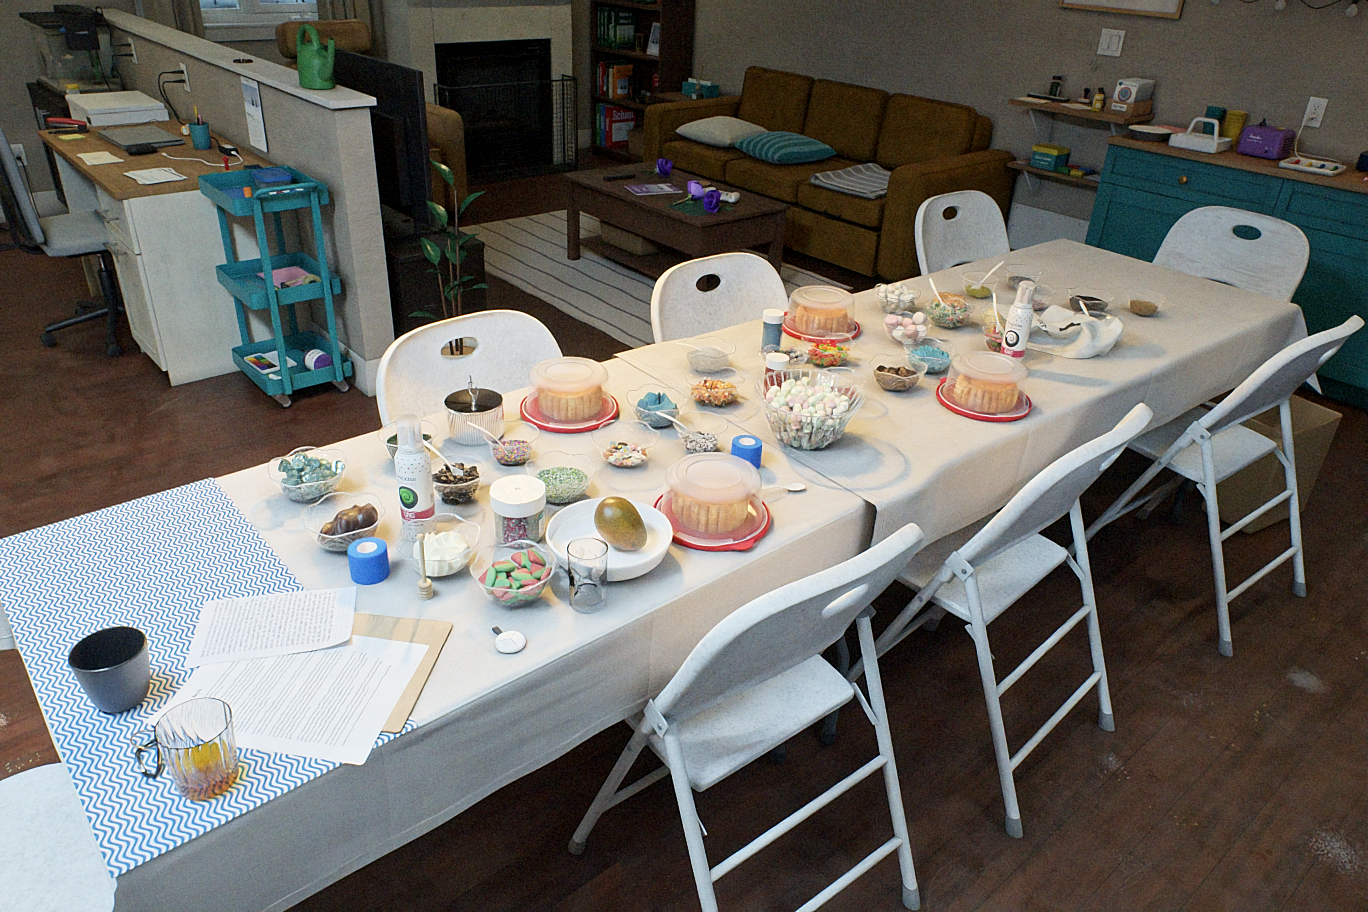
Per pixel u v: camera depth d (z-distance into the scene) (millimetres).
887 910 1849
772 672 1510
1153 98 4569
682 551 1573
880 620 2620
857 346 2369
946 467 1872
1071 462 1725
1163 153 4176
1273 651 2574
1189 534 3063
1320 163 3923
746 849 1600
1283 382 2361
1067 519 3112
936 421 2026
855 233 4978
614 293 4771
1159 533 3061
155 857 1039
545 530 1610
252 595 1427
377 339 3616
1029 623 2635
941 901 1871
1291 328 2811
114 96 4542
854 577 1370
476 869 1890
